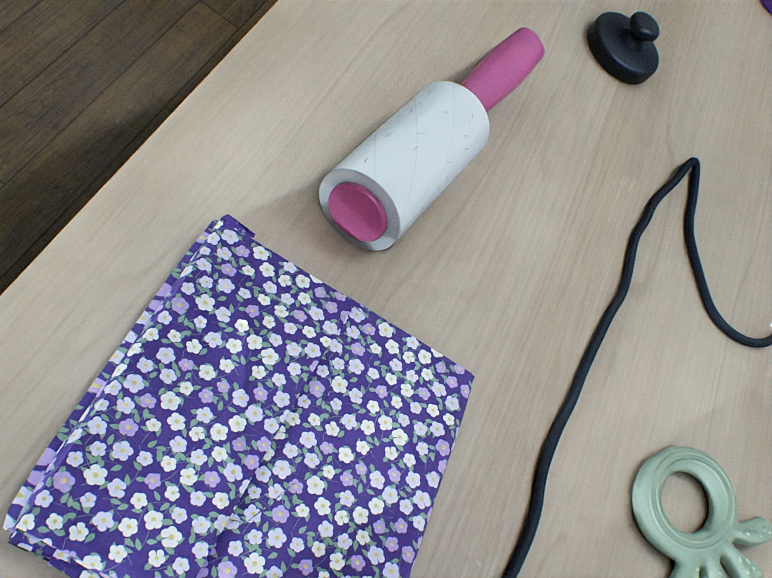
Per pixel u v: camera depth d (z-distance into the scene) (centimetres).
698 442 50.9
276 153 45.7
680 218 59.9
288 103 47.7
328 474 37.1
